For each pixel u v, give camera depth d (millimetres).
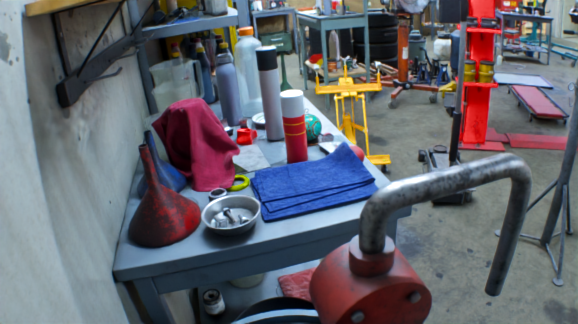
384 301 327
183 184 851
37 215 391
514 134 2905
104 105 781
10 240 317
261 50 929
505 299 1475
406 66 3820
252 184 827
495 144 2814
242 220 675
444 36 4399
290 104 838
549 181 2267
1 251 296
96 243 576
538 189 2204
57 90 507
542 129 3027
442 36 4411
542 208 2018
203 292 1479
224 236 680
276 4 6484
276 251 709
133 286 724
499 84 4293
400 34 3675
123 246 670
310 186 780
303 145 891
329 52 4711
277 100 995
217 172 867
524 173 343
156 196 678
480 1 2348
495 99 3814
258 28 6839
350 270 346
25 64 410
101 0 519
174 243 671
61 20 554
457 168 328
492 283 427
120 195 789
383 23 4630
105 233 634
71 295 429
